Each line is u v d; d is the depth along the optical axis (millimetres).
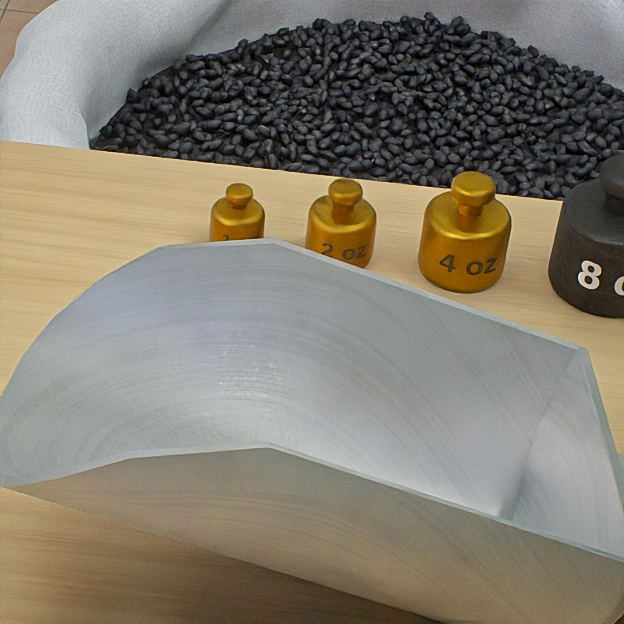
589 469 386
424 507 337
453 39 988
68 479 336
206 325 408
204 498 336
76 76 846
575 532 382
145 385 403
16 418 385
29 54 851
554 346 417
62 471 336
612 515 366
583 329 494
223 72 962
